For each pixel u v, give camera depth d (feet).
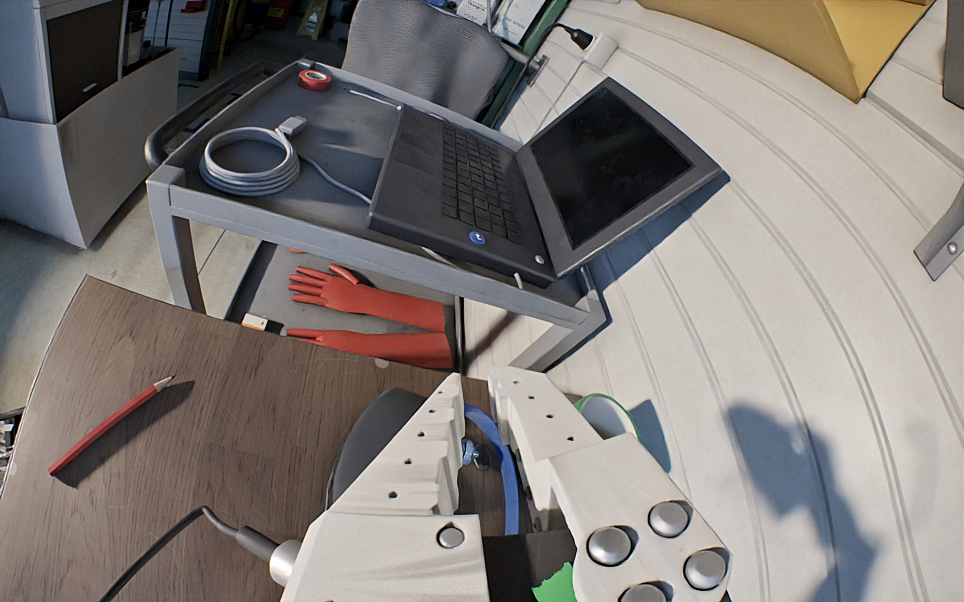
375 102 1.693
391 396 0.705
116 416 0.493
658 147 1.083
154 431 0.555
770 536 0.512
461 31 2.277
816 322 0.582
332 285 2.314
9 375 1.250
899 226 0.337
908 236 0.310
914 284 0.295
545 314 1.229
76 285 2.399
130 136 2.746
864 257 0.452
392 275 1.029
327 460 0.749
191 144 0.829
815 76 0.526
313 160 1.139
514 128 2.823
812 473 0.481
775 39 0.574
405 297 2.587
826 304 0.563
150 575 0.352
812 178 0.612
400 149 1.291
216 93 1.025
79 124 1.612
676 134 1.037
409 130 1.445
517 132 2.746
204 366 0.715
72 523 0.279
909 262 0.311
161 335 0.685
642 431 1.038
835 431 0.458
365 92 1.730
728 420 0.773
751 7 0.526
